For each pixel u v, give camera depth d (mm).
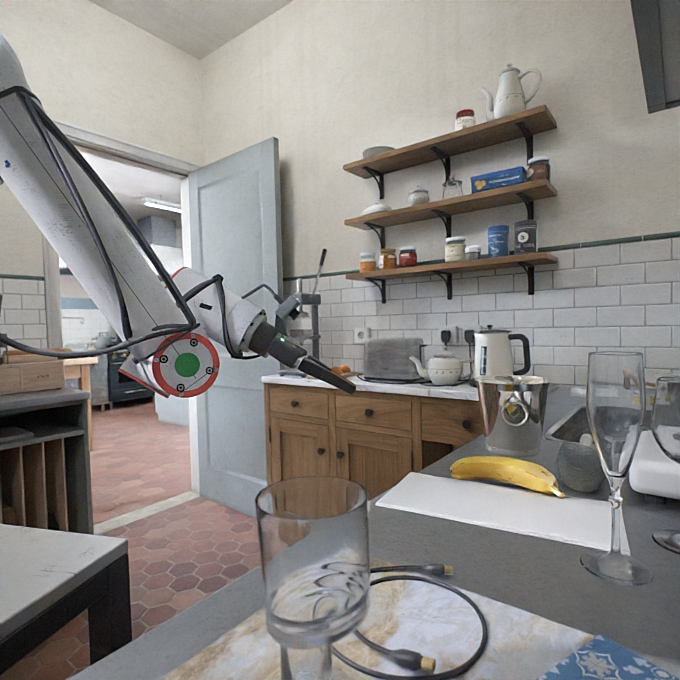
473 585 429
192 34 2784
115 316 510
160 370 517
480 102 1900
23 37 2234
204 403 2965
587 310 1685
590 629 364
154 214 7100
